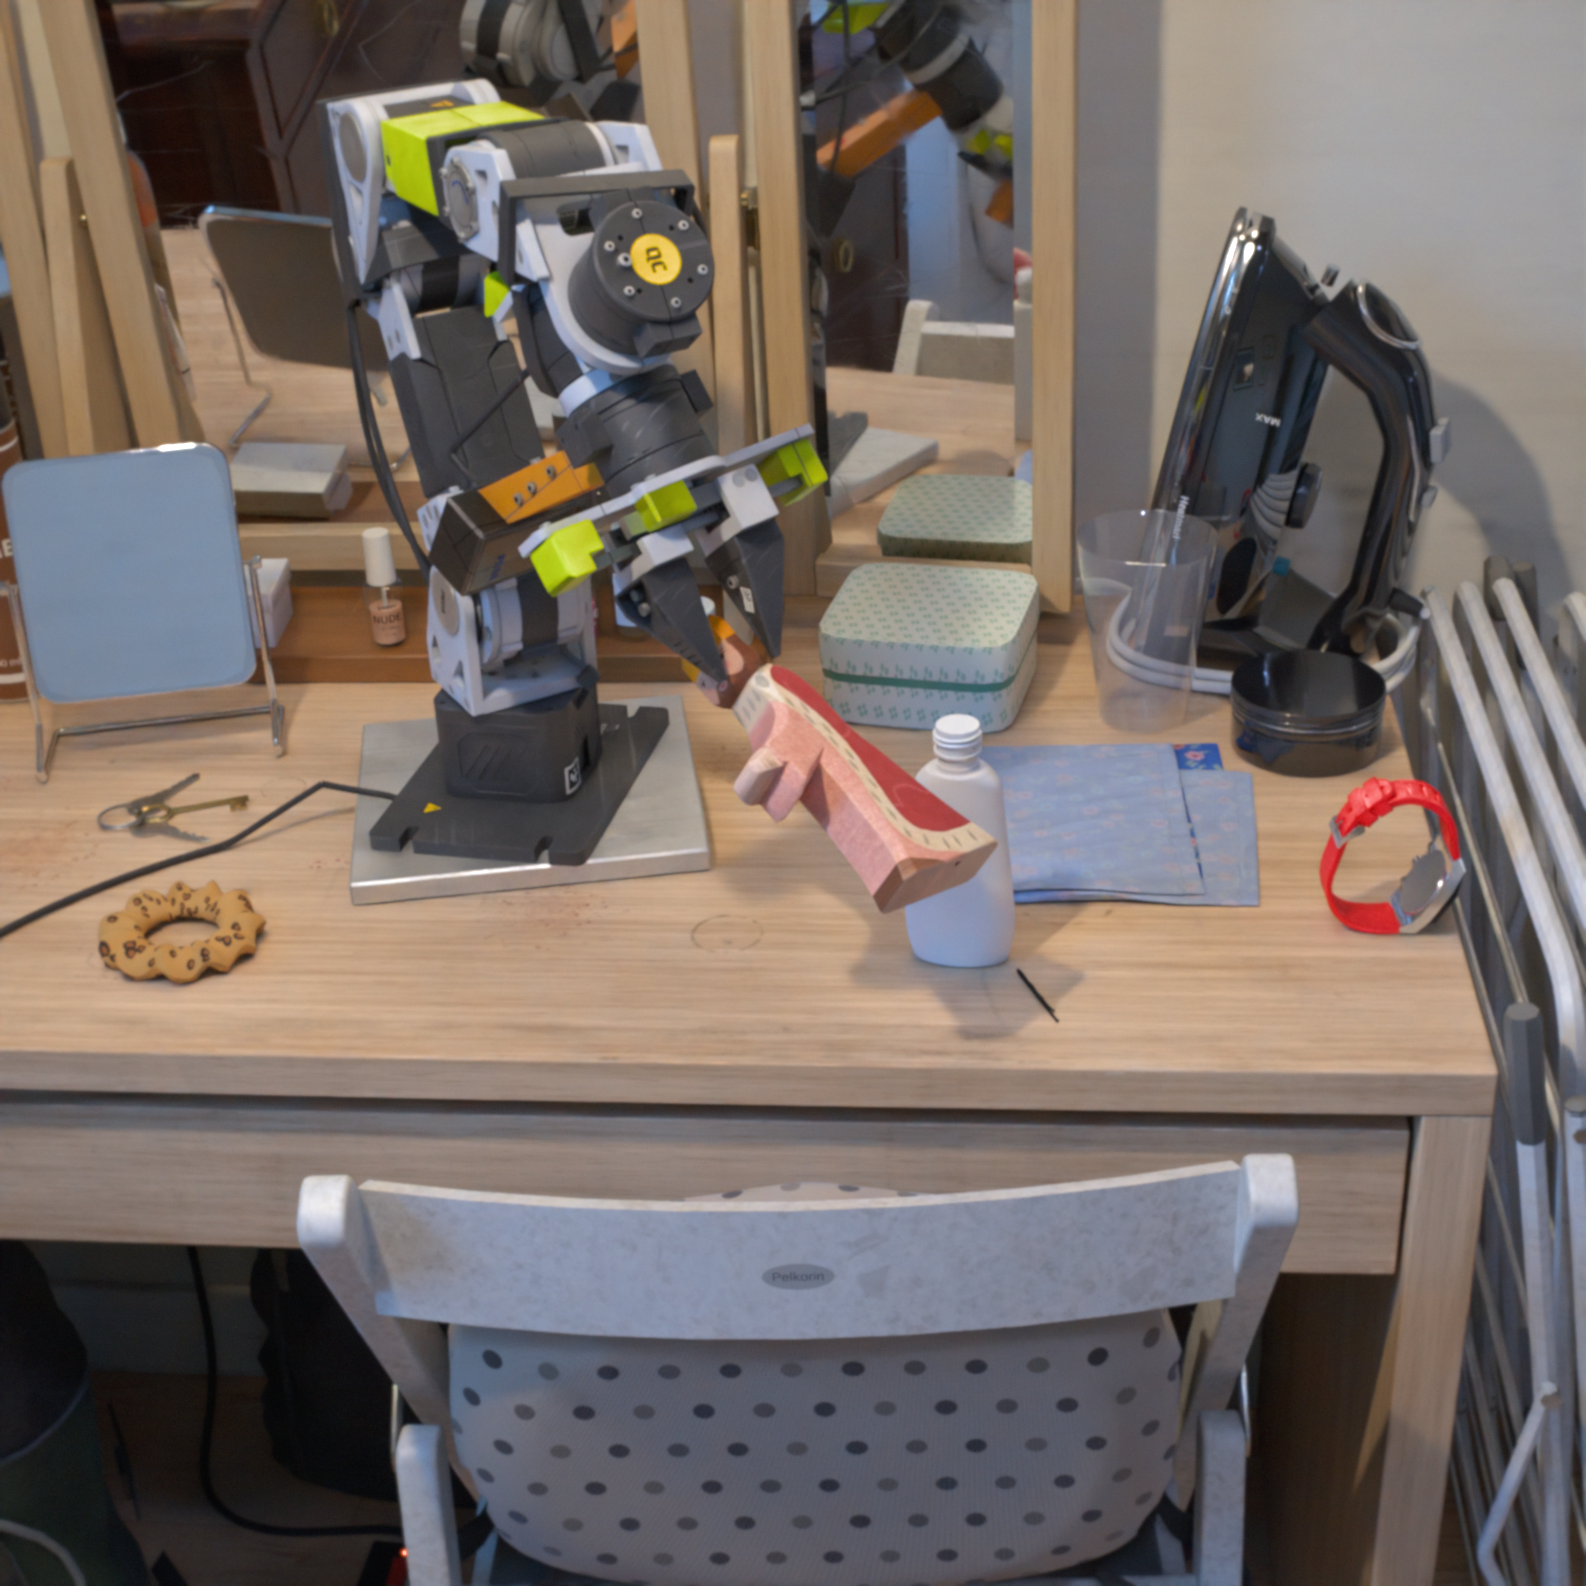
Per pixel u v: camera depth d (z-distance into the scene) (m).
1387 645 1.581
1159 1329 1.113
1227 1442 1.200
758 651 1.522
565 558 1.064
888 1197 1.127
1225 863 1.296
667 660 1.525
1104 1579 1.237
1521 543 1.606
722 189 1.450
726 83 1.506
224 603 1.429
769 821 1.366
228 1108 1.215
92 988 1.240
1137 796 1.363
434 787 1.371
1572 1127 1.116
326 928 1.283
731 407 1.488
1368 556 1.469
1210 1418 1.213
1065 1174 1.184
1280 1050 1.142
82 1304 2.048
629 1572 1.202
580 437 1.099
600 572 1.681
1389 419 1.420
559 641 1.320
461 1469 1.370
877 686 1.451
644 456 1.097
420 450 1.294
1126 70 1.479
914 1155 1.187
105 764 1.469
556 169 1.106
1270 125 1.487
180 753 1.477
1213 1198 1.053
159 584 1.421
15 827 1.401
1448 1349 1.202
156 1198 1.248
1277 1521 1.786
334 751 1.470
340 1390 1.871
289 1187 1.235
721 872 1.317
